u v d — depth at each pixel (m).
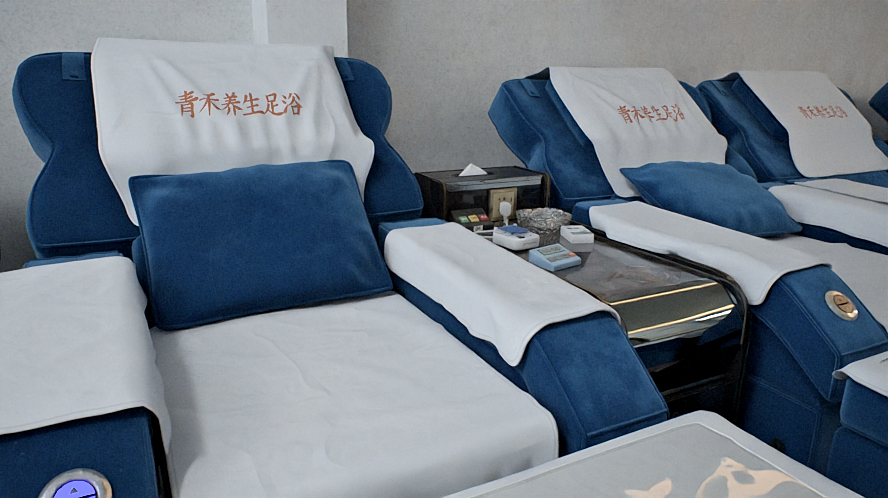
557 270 1.321
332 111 1.534
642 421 0.930
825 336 1.160
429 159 2.340
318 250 1.278
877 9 3.320
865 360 1.105
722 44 2.873
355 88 1.698
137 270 1.272
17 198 1.779
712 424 0.899
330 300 1.330
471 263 1.213
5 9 1.661
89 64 1.459
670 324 1.161
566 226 1.594
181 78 1.410
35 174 1.784
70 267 1.112
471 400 0.933
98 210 1.295
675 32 2.728
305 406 0.910
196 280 1.166
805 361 1.197
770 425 1.309
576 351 0.964
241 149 1.389
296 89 1.511
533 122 1.953
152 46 1.453
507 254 1.270
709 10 2.786
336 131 1.508
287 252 1.253
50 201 1.266
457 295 1.125
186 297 1.168
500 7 2.317
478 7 2.277
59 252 1.246
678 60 2.776
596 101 1.994
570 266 1.340
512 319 0.993
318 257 1.268
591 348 0.976
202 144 1.365
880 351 1.196
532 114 1.971
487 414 0.899
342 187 1.383
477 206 1.693
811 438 1.240
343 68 1.717
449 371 1.023
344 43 1.910
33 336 0.848
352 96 1.684
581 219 1.728
